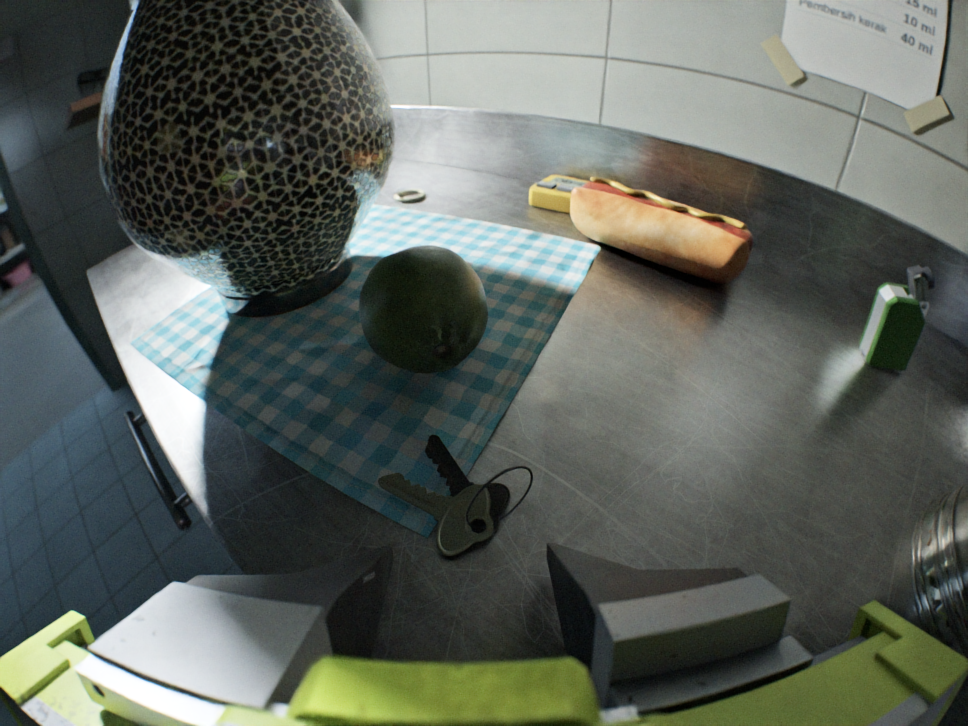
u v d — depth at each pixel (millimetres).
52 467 1011
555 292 265
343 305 255
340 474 160
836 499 142
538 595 125
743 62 265
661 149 343
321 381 202
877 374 203
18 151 692
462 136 471
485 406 189
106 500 956
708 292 271
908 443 159
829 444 165
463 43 411
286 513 146
